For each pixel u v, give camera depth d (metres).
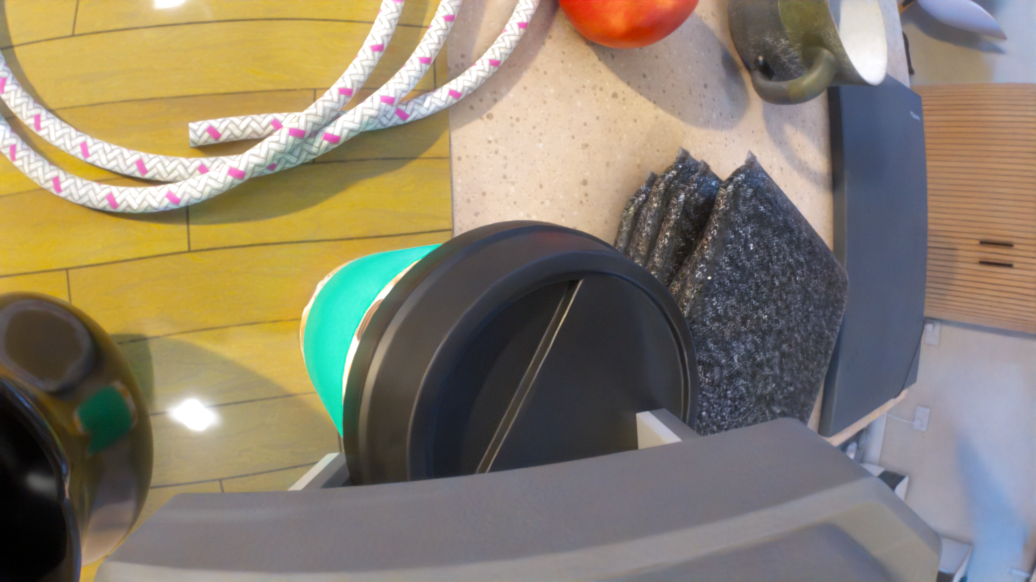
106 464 0.127
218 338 0.204
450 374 0.109
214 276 0.201
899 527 0.051
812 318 0.284
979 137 1.544
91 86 0.164
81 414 0.120
